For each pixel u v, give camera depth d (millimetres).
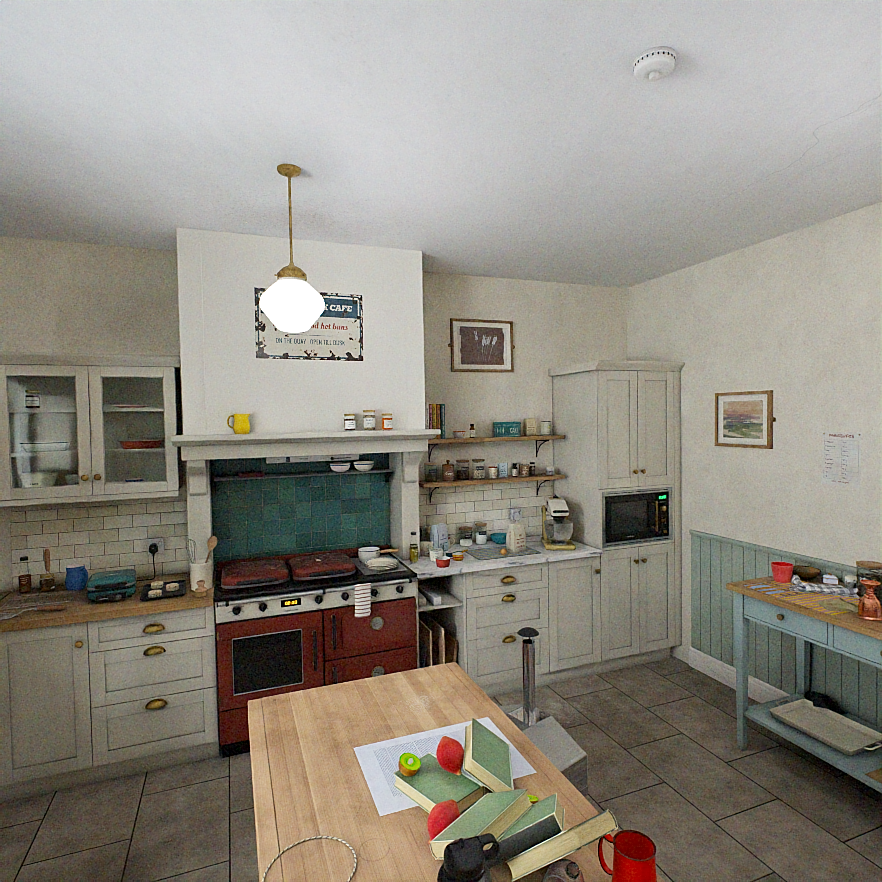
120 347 3349
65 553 3263
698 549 4020
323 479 3793
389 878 1134
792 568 3042
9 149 2154
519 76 1753
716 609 3885
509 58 1664
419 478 4050
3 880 2278
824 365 3143
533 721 2634
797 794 2705
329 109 1918
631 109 1953
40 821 2615
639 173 2469
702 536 3975
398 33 1548
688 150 2263
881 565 2784
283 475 3569
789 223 3154
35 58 1625
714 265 3828
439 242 3379
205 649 2999
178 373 3402
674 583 4156
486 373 4224
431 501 4078
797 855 2332
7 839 2504
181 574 3463
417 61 1670
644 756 3029
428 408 3841
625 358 4684
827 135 2161
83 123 1979
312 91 1812
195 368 3080
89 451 3018
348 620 3226
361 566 3545
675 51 1644
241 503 3607
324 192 2612
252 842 2459
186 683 2969
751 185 2620
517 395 4324
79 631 2787
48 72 1691
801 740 2772
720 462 3827
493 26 1527
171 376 3154
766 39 1600
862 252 2940
